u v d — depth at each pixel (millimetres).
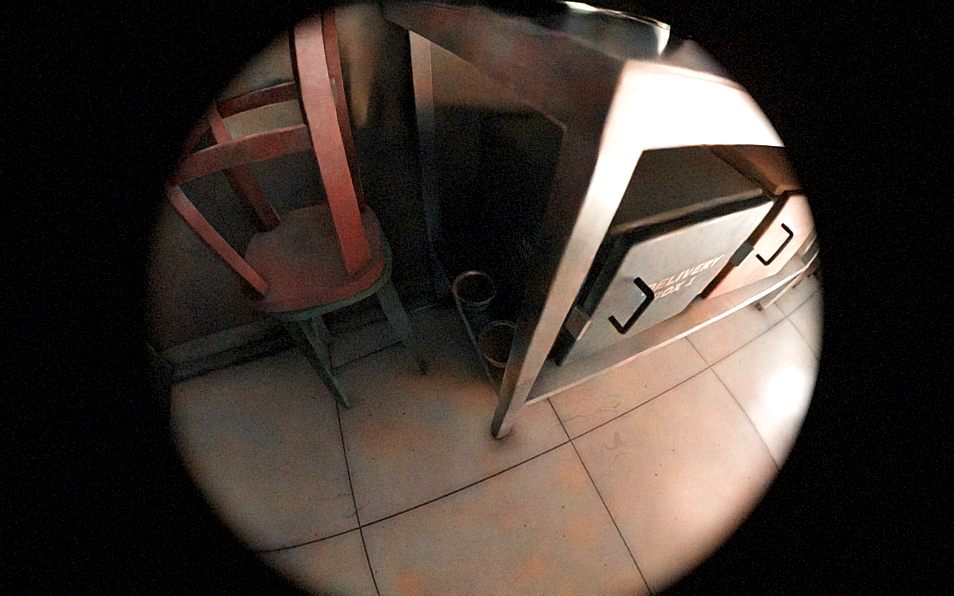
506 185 544
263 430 790
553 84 139
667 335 689
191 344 848
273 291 485
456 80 605
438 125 670
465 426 834
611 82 108
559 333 539
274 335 982
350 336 993
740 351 1012
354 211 433
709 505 707
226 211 615
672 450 804
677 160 482
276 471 728
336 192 382
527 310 336
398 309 685
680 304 658
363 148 645
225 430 777
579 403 886
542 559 644
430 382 909
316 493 706
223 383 863
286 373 901
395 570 617
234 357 920
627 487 745
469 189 843
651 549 650
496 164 552
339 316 1037
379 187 735
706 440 819
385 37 492
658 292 515
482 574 622
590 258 256
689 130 137
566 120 140
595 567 631
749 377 948
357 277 511
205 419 788
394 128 637
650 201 393
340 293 502
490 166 578
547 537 674
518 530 683
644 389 918
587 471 772
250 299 475
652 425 849
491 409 866
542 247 264
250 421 801
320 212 619
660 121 126
